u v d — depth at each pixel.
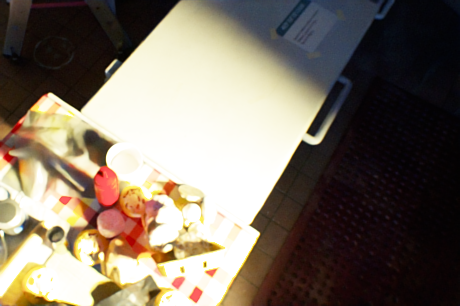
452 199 1.951
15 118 2.135
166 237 0.882
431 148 2.065
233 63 1.248
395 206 1.934
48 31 2.383
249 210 1.051
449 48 2.352
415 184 1.982
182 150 1.122
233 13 1.332
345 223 1.897
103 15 2.009
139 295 0.913
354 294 1.774
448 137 2.092
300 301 1.751
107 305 0.900
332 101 2.194
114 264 0.925
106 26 2.086
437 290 1.774
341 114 2.160
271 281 1.788
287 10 1.340
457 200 1.959
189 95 1.198
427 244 1.872
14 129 1.105
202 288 0.935
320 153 2.064
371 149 2.060
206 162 1.107
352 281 1.788
